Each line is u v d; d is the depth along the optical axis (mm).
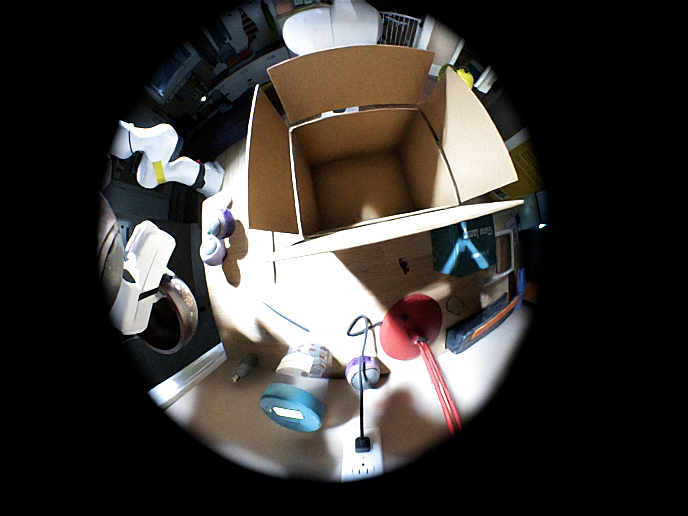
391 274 251
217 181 515
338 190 277
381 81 109
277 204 114
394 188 257
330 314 266
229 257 321
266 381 245
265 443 79
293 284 284
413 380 179
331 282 271
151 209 1218
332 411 159
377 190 263
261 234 306
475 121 64
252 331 296
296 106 140
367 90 123
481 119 56
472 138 77
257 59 954
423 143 160
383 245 258
